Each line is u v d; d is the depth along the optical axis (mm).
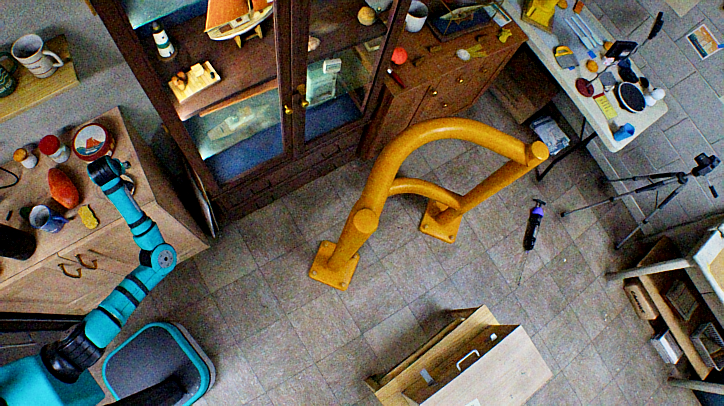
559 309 2268
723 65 1638
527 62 2563
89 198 1216
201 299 2001
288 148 1601
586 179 2610
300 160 1801
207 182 1446
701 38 1667
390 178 1250
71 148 1260
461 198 1957
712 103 1763
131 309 975
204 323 1963
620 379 2170
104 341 877
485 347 1525
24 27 871
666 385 2196
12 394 733
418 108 1986
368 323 2090
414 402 1430
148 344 1653
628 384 2166
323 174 2090
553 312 2256
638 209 2505
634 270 2119
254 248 2133
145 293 1016
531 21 1982
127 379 1585
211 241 2109
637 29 1943
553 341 2196
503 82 2560
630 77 1930
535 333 2198
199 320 1964
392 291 2166
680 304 2069
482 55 1787
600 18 2116
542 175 2479
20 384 742
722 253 1700
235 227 2154
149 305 1945
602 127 1834
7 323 1240
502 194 2464
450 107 2295
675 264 1828
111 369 1586
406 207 2339
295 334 2017
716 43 1620
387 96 1706
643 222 2146
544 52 1936
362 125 1822
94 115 1318
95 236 1182
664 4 1746
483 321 1780
